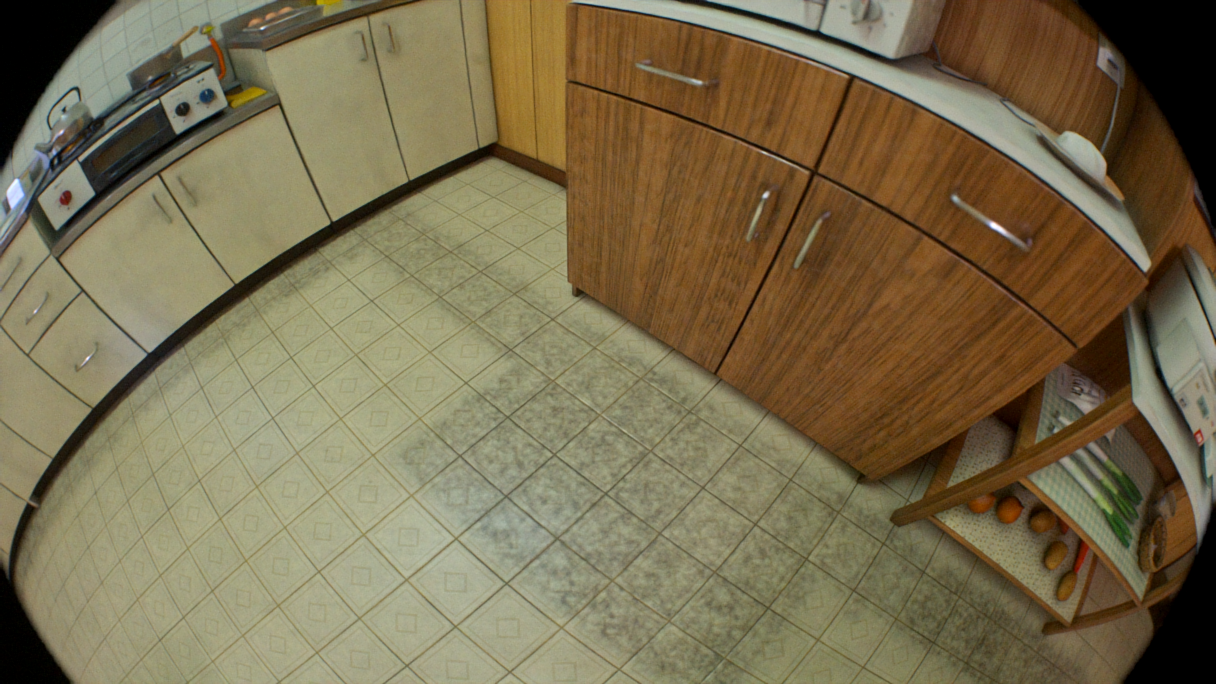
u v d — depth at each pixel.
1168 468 0.512
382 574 0.856
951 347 0.580
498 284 1.324
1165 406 0.306
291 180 1.124
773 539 0.933
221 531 0.860
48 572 0.602
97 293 0.773
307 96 0.962
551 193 1.589
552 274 1.352
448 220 1.492
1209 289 0.174
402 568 0.868
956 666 0.710
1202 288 0.196
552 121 1.397
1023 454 0.578
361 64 1.007
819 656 0.773
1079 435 0.447
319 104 1.011
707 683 0.751
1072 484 0.564
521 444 1.048
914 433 0.748
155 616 0.684
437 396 1.109
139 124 0.624
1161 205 0.217
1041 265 0.393
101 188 0.637
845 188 0.546
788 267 0.712
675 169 0.718
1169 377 0.292
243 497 0.918
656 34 0.530
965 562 0.872
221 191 0.957
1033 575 0.717
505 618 0.824
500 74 1.356
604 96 0.685
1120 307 0.319
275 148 1.006
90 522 0.780
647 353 1.202
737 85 0.525
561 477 1.007
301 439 1.021
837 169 0.527
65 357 0.743
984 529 0.803
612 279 1.081
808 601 0.848
